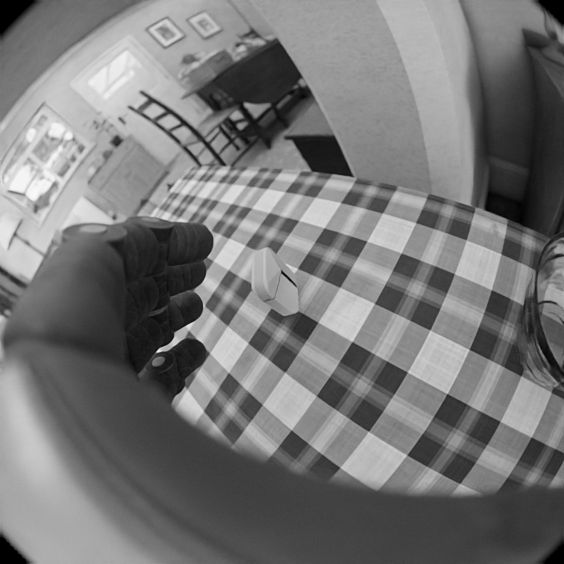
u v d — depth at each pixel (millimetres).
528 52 193
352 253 229
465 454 113
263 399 206
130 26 1557
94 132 2143
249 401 211
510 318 135
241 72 1360
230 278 291
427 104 216
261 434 192
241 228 323
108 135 2307
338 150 666
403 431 144
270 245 283
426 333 167
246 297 266
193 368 146
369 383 173
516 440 95
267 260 199
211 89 1497
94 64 1594
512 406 109
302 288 238
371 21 141
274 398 202
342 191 268
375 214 235
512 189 733
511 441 97
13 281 1812
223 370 239
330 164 751
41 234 2092
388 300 193
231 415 213
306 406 187
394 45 158
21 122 1237
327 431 170
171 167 2962
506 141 591
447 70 172
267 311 246
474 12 217
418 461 128
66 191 2187
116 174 2356
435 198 209
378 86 225
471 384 134
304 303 230
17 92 838
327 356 198
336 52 205
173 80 2525
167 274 114
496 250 160
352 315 203
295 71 1641
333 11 147
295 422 184
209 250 102
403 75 190
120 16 1314
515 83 353
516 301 137
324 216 264
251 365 227
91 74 1659
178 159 2981
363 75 221
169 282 115
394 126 271
